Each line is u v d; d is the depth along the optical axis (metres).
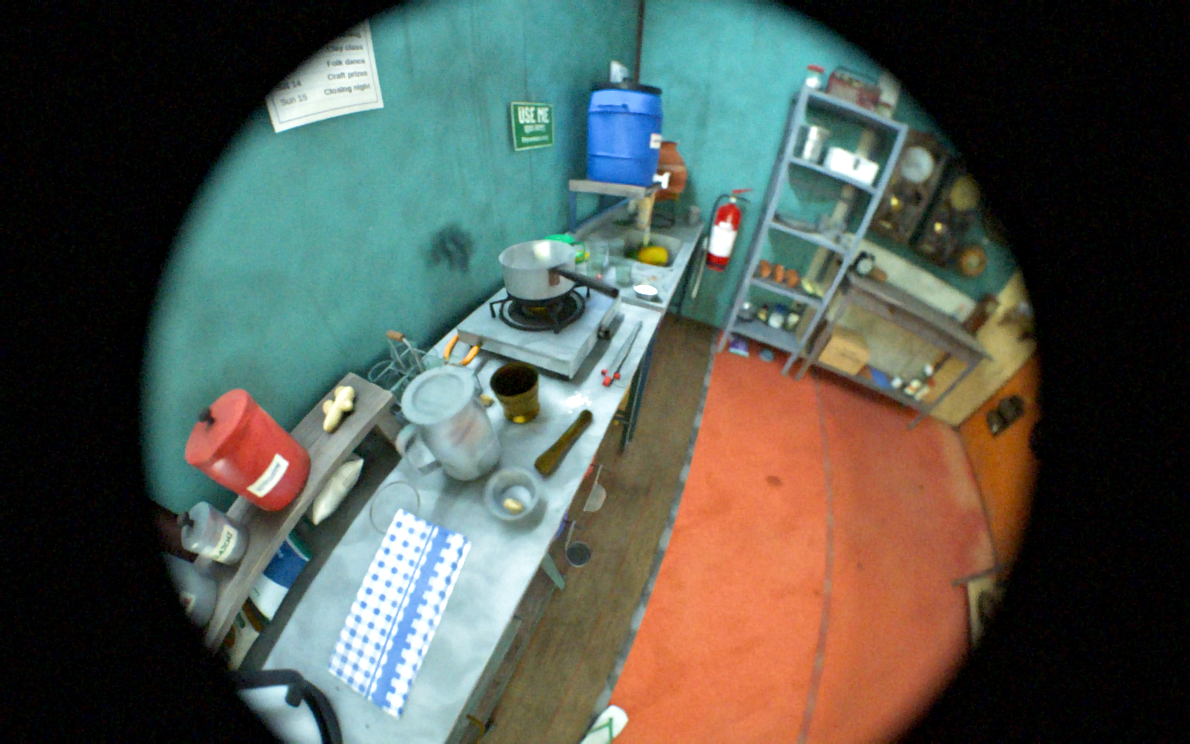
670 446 1.422
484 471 0.474
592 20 0.597
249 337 0.302
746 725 0.667
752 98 0.940
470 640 0.326
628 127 0.754
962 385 1.303
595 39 0.674
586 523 1.181
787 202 1.263
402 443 0.352
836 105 0.676
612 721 0.705
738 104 0.992
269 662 0.238
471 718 0.300
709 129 1.153
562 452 0.522
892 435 1.475
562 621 0.937
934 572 0.904
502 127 0.600
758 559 1.071
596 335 0.659
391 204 0.456
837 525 1.137
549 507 0.458
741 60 0.812
